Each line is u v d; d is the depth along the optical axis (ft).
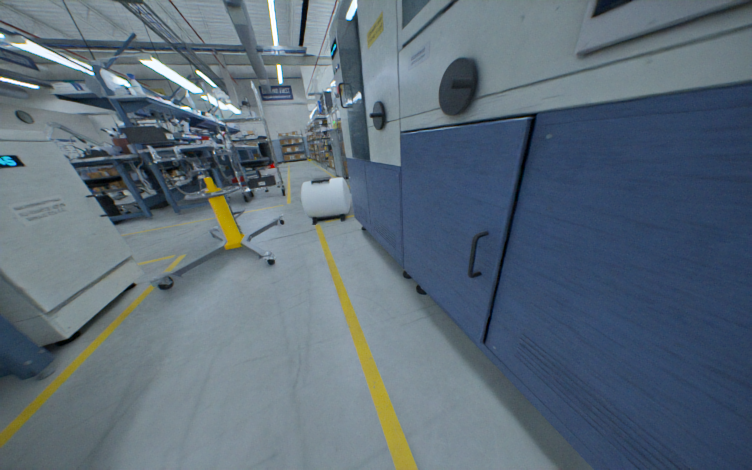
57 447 1.927
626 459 1.080
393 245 3.499
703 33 0.640
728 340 0.721
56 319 2.882
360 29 2.805
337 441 1.768
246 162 11.826
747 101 0.603
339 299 3.359
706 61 0.646
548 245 1.200
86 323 3.444
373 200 3.952
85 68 7.429
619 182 0.877
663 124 0.742
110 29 19.683
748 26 0.581
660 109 0.744
